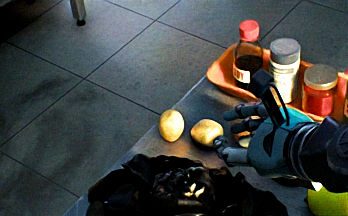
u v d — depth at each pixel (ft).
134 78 7.741
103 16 8.665
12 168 6.860
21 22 8.685
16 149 7.050
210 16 8.506
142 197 3.137
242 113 2.625
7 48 8.309
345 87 3.797
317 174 2.162
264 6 8.576
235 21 8.393
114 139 7.053
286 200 3.349
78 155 6.924
